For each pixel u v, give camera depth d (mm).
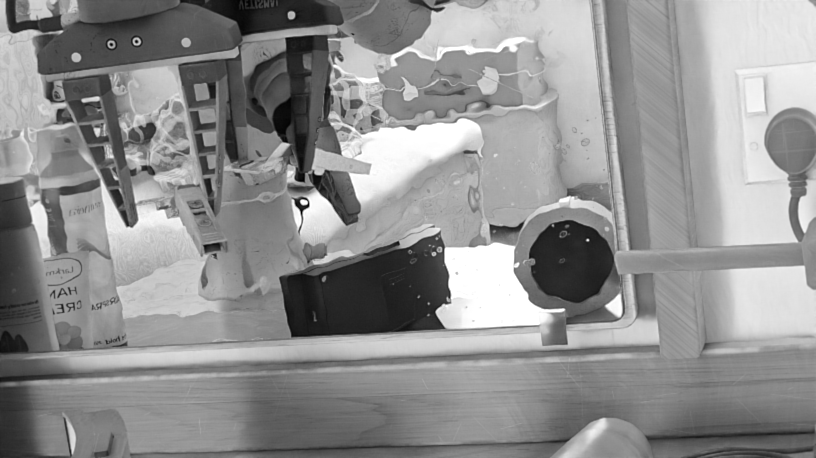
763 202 1016
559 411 1028
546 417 1031
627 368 1009
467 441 1051
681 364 998
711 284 1036
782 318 1026
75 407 1136
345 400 1072
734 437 997
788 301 1023
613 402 1016
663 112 957
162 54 937
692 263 167
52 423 1144
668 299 974
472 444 1054
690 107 1018
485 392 1041
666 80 954
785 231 1015
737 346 989
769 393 985
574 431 1028
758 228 1020
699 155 1022
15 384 1148
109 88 968
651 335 1054
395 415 1063
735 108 1010
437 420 1055
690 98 1017
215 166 962
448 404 1050
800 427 983
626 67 1026
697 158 1023
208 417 1105
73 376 1142
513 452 1024
